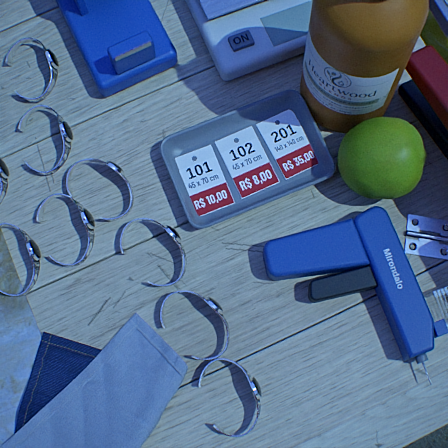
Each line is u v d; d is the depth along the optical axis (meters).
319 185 0.600
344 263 0.559
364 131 0.553
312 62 0.533
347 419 0.553
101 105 0.620
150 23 0.611
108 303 0.577
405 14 0.449
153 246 0.588
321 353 0.566
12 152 0.611
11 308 0.574
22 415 0.547
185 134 0.597
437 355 0.564
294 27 0.608
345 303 0.576
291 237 0.565
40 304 0.577
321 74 0.530
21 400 0.555
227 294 0.578
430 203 0.596
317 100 0.574
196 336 0.570
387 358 0.564
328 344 0.568
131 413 0.539
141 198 0.599
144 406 0.542
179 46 0.634
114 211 0.596
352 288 0.558
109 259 0.586
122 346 0.566
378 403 0.555
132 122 0.616
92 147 0.610
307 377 0.561
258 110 0.608
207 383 0.561
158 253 0.587
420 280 0.580
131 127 0.615
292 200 0.597
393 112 0.617
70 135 0.599
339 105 0.558
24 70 0.630
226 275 0.582
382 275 0.555
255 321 0.573
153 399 0.545
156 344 0.563
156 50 0.604
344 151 0.562
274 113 0.612
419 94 0.598
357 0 0.447
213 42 0.606
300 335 0.570
